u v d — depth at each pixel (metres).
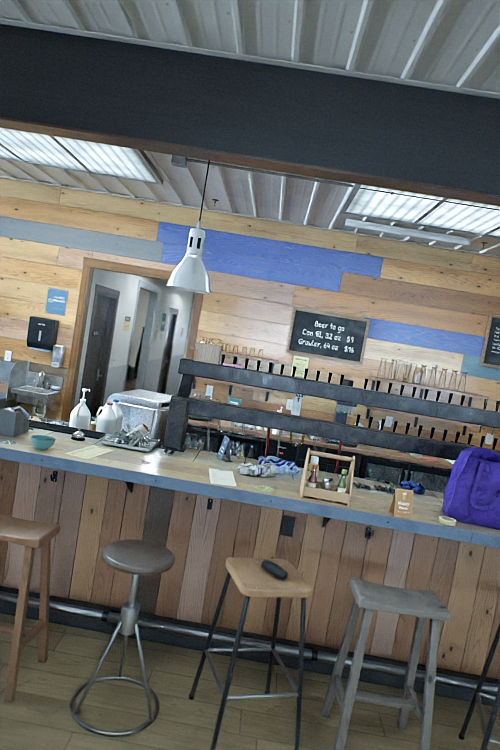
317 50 2.613
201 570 3.219
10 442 3.072
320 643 3.214
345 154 2.785
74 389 6.335
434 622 2.559
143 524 3.220
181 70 2.796
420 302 6.042
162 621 3.245
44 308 6.235
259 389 5.849
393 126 2.766
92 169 5.089
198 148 2.812
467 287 6.010
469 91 2.711
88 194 6.135
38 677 2.784
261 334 6.141
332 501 2.930
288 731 2.699
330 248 6.051
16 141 4.588
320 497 2.923
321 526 3.172
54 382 6.267
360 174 2.784
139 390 6.755
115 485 3.212
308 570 3.192
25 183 6.158
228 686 2.440
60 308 6.221
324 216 5.554
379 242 6.022
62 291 6.208
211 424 5.561
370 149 2.778
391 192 4.252
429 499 3.391
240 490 2.905
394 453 5.628
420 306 6.044
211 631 2.762
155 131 2.821
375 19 2.300
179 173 4.860
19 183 6.161
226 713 2.753
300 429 3.642
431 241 5.867
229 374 3.762
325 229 6.040
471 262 5.991
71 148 4.522
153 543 2.762
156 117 2.816
